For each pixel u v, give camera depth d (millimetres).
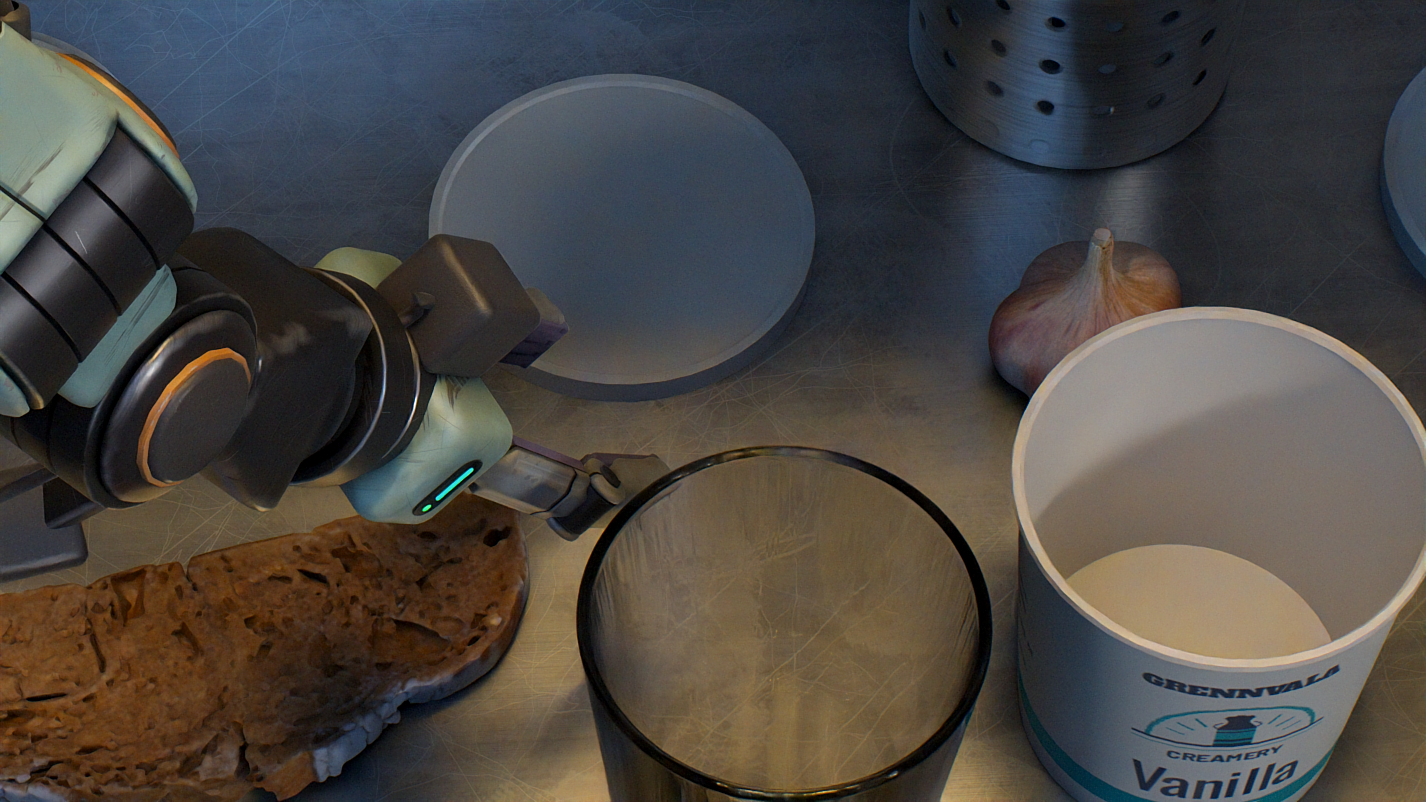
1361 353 1097
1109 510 1042
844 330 1116
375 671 1045
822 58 1174
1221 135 1146
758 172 1142
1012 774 1030
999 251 1128
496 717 1053
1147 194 1135
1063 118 1123
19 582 1089
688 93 1160
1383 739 1026
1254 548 1047
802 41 1178
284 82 1184
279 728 1040
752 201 1136
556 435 1103
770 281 1119
